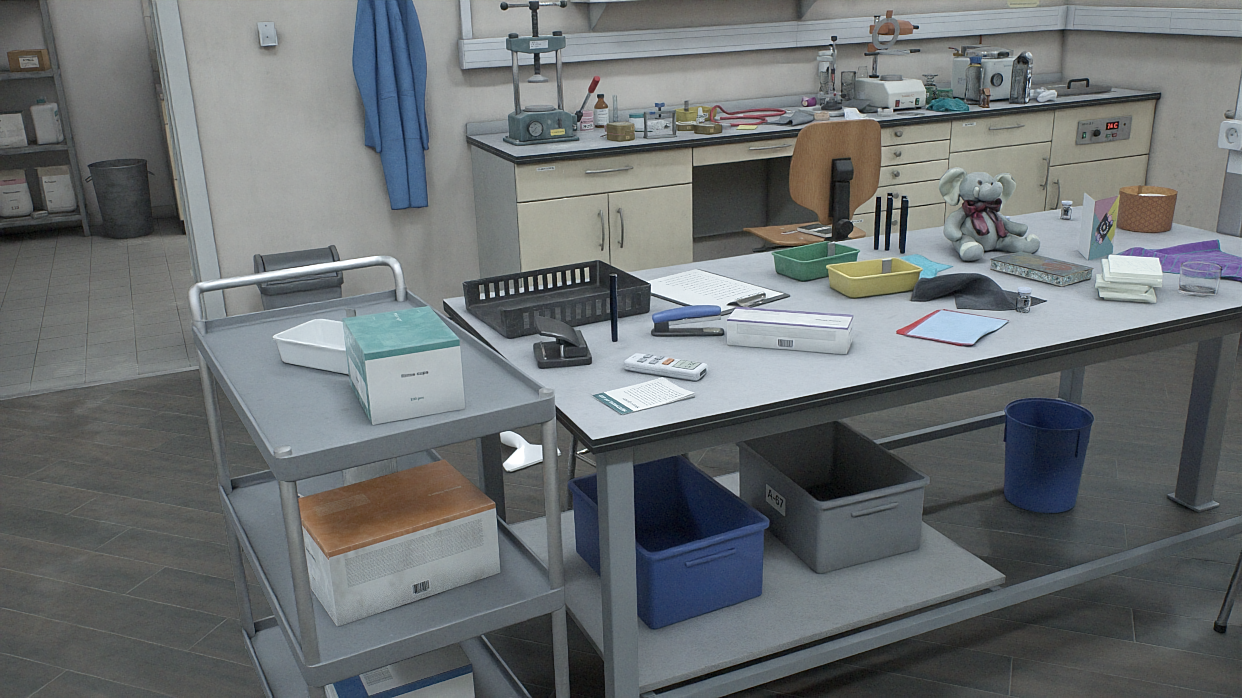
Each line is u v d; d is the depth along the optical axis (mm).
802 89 5242
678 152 4364
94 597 2861
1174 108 5253
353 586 1801
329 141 4421
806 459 2791
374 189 4551
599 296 2313
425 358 1710
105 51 7003
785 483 2473
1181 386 4014
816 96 5263
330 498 1940
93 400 4211
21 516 3310
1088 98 5173
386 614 1836
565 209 4238
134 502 3375
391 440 1624
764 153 4525
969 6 5492
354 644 1757
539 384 1795
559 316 2370
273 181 4379
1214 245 2718
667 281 2605
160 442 3808
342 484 2311
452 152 4639
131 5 6987
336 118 4406
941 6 5425
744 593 2324
